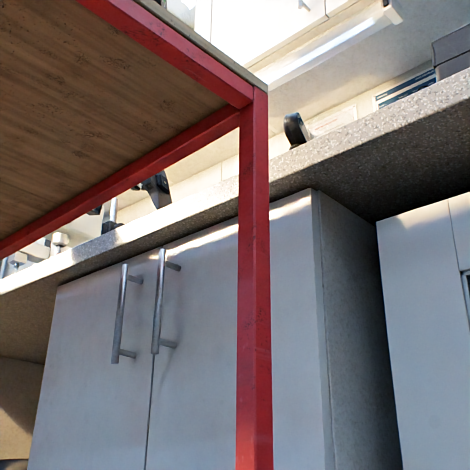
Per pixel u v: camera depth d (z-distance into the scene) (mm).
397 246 794
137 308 1015
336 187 851
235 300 866
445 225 759
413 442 697
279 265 831
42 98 731
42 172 884
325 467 686
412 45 1588
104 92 717
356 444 743
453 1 1461
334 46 1528
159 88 708
